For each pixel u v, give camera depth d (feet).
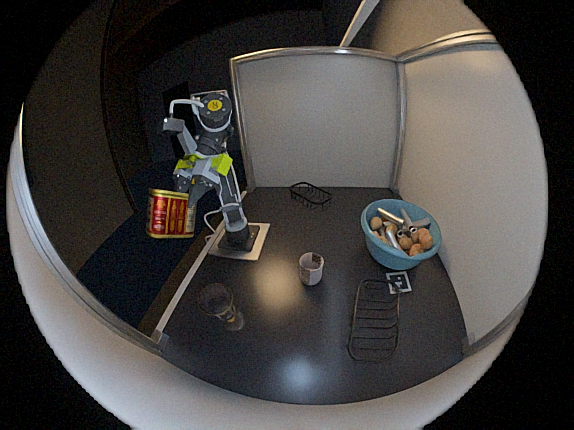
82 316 0.254
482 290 0.513
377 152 2.786
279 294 1.509
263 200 3.133
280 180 3.484
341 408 0.378
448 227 1.322
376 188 3.096
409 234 1.566
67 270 0.331
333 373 0.758
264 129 3.002
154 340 0.881
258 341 1.092
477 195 0.831
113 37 4.596
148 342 0.770
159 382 0.267
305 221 2.479
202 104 0.838
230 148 18.141
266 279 1.682
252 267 1.839
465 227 1.005
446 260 1.260
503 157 0.402
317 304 1.362
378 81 2.119
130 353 0.383
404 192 2.588
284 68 2.354
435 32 0.660
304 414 0.331
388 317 1.065
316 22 9.568
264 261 1.905
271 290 1.558
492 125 0.457
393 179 2.841
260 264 1.870
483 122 0.575
